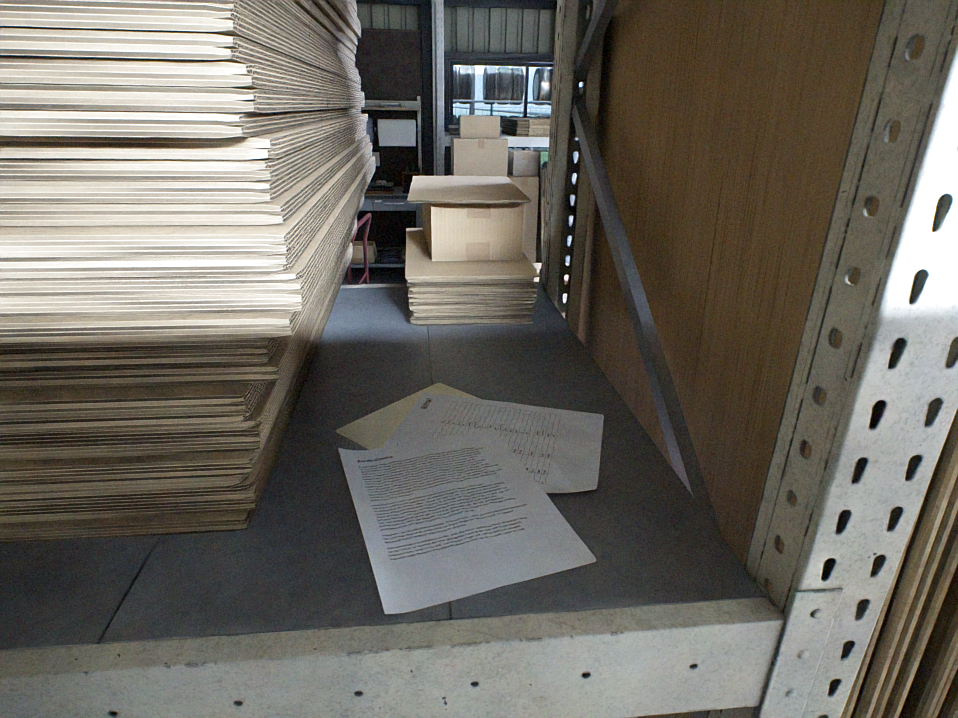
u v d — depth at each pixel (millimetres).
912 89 384
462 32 5439
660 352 915
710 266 892
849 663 561
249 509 632
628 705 552
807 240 665
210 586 555
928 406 481
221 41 413
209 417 555
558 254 1432
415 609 533
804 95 656
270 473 695
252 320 483
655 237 1089
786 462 526
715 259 874
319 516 652
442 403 900
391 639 504
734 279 824
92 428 548
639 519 656
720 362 877
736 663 545
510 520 649
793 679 557
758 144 748
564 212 1467
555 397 927
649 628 519
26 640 497
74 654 485
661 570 584
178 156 460
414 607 535
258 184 479
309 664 491
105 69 417
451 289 1181
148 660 481
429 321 1215
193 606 533
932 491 540
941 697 653
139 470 565
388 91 5433
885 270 410
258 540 615
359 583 562
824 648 549
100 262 457
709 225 886
